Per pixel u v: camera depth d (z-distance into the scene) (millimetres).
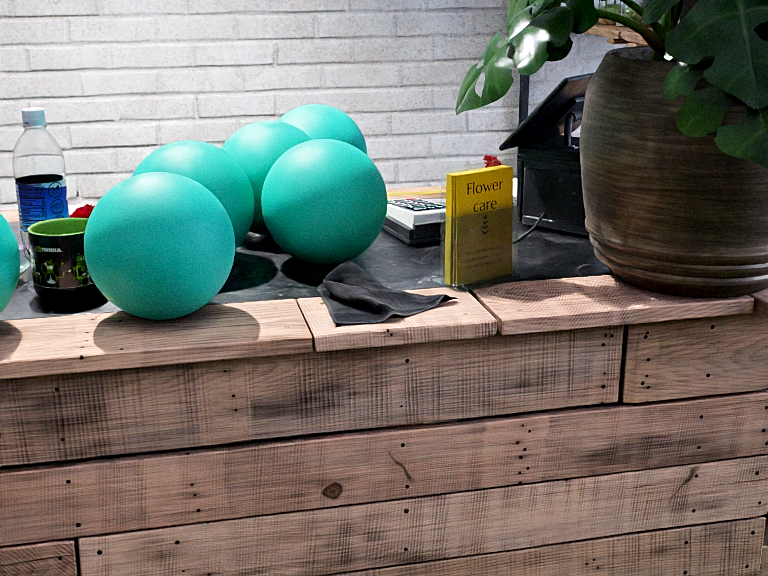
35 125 1470
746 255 1299
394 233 1645
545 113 1611
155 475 1270
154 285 1198
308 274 1464
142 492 1273
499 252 1434
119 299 1224
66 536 1268
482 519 1399
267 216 1452
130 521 1281
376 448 1329
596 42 2794
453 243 1388
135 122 2585
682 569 1505
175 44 2551
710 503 1479
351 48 2651
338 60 2651
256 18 2573
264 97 2635
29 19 2459
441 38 2696
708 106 1139
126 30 2513
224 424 1273
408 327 1259
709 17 1115
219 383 1256
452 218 1380
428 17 2671
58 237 1321
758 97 1100
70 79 2517
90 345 1204
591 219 1412
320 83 2660
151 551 1301
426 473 1357
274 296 1372
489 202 1404
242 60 2595
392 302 1324
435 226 1606
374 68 2678
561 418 1379
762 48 1097
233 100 2620
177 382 1243
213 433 1274
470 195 1382
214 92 2607
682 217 1288
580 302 1345
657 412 1411
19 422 1213
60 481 1245
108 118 2563
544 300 1353
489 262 1427
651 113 1271
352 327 1259
